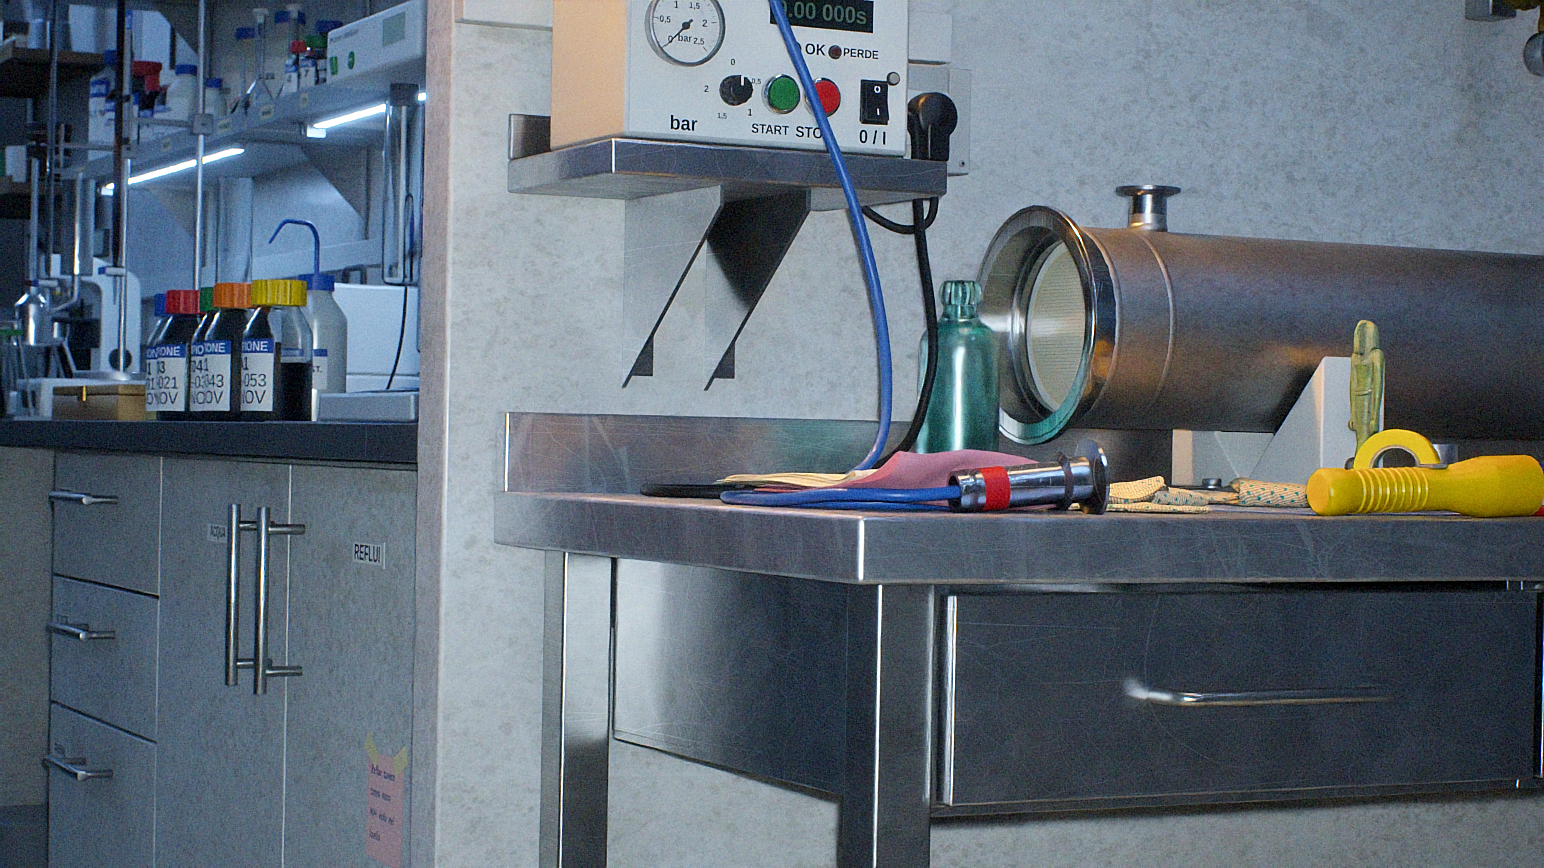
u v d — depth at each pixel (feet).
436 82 7.164
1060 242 7.283
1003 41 7.780
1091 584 7.523
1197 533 5.772
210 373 9.577
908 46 6.993
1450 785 6.218
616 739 7.276
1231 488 7.393
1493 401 7.610
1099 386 7.045
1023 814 7.821
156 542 10.033
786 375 7.488
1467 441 8.426
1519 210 8.595
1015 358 7.439
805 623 6.114
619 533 6.424
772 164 6.733
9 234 22.008
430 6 7.214
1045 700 5.670
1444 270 7.558
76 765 11.037
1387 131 8.370
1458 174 8.489
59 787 11.286
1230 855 8.131
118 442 9.996
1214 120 8.093
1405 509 6.132
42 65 19.782
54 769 11.368
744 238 7.179
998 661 5.621
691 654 6.618
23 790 13.294
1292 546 5.879
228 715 9.196
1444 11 8.463
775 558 5.733
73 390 11.256
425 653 7.153
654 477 7.248
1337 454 7.213
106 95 17.261
